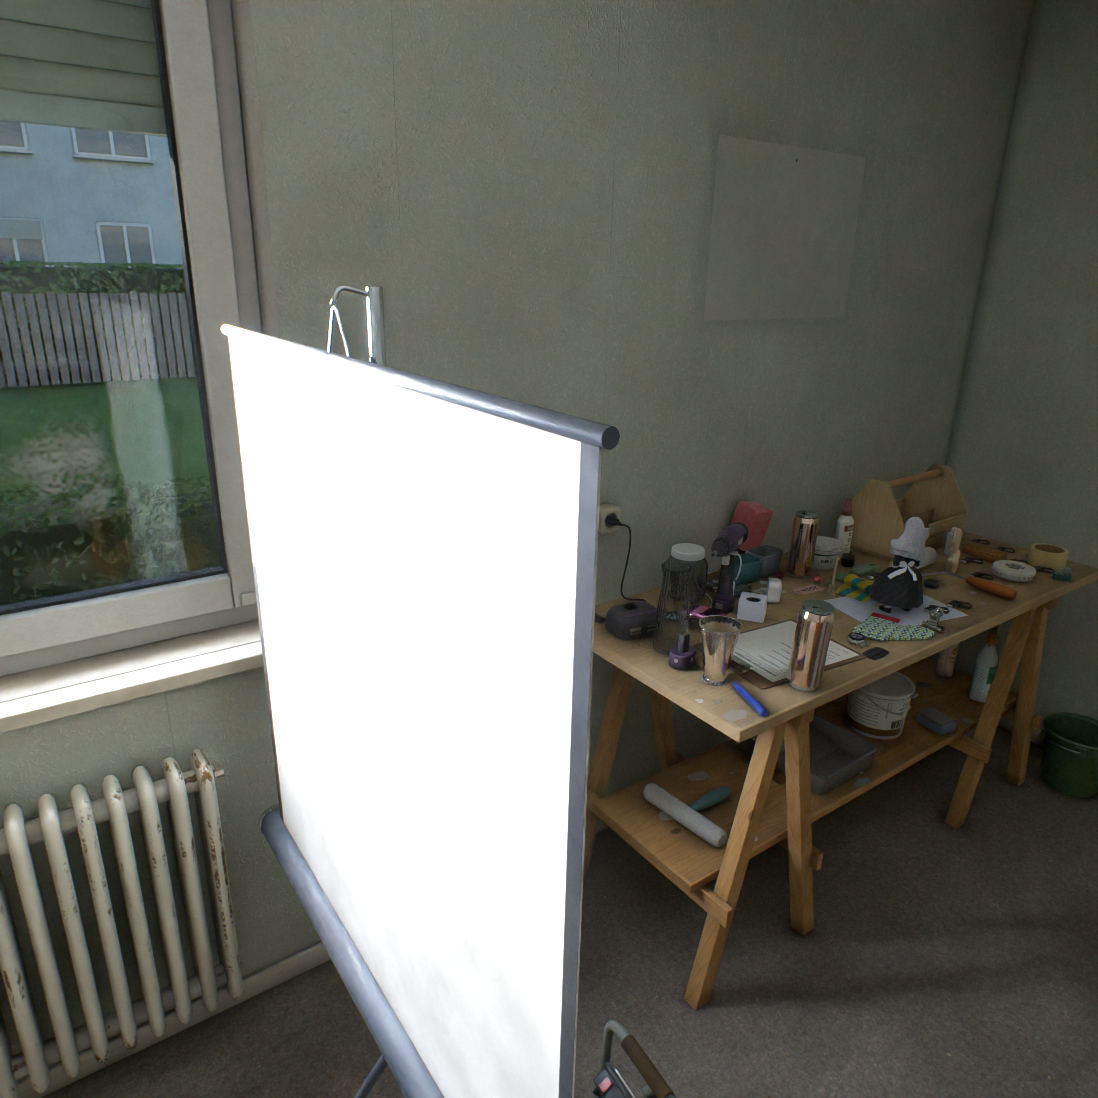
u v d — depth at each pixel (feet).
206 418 5.055
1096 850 7.784
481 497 2.199
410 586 2.708
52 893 4.981
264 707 5.460
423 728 2.834
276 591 4.147
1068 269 8.418
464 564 2.353
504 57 5.150
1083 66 7.999
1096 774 8.418
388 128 4.854
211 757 5.339
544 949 2.365
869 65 7.107
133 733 4.993
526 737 2.228
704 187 6.409
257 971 6.027
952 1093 5.446
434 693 2.700
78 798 4.542
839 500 8.743
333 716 3.705
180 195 4.629
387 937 3.619
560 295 5.907
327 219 4.798
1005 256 8.899
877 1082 5.509
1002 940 6.707
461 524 2.324
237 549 5.304
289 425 3.482
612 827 6.778
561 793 2.125
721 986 6.219
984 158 8.512
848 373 8.194
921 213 8.147
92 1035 4.889
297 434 3.414
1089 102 8.011
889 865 7.526
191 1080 5.420
